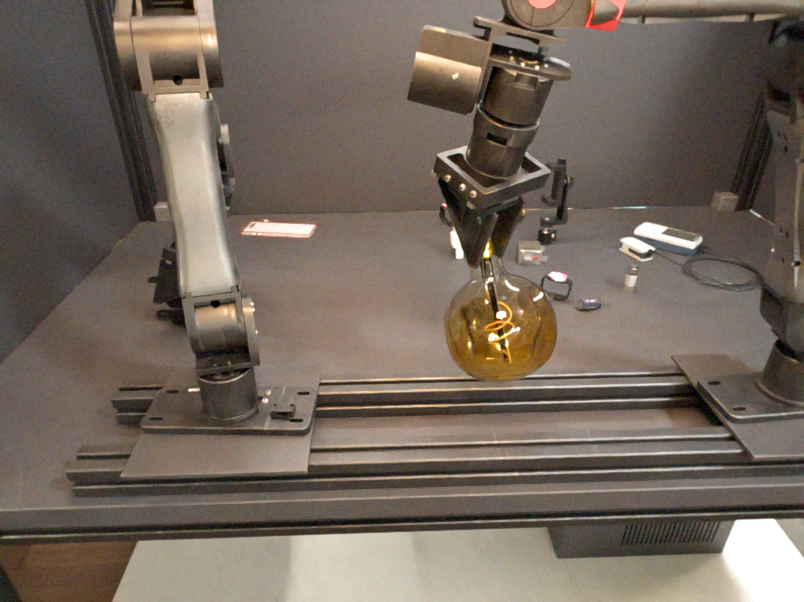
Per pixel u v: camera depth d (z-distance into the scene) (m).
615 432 0.627
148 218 1.312
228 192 0.793
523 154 0.546
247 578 1.158
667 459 0.603
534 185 0.574
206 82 0.516
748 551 1.206
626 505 0.619
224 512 0.602
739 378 0.684
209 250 0.562
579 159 1.310
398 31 1.164
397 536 1.245
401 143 1.278
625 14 0.459
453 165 0.550
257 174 1.301
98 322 0.918
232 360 0.609
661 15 0.462
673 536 1.169
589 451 0.601
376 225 1.281
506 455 0.597
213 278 0.567
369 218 1.320
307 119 1.245
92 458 0.606
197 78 0.522
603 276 1.051
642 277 1.047
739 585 1.138
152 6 0.567
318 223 1.294
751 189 1.322
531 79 0.489
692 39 1.191
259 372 0.718
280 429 0.612
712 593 1.124
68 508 0.592
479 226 0.588
